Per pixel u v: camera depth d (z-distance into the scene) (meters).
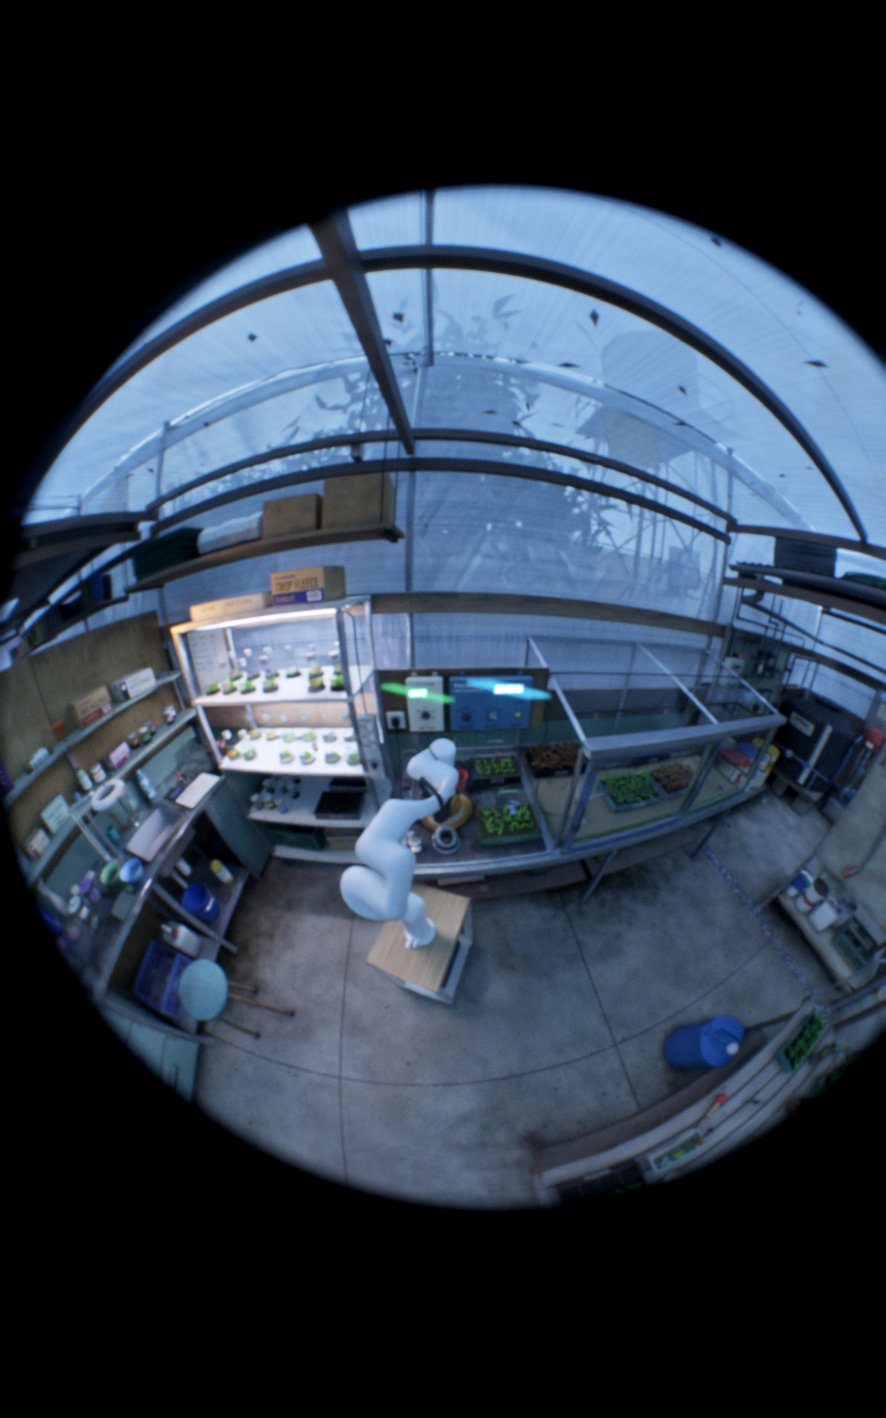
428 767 0.690
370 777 1.255
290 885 1.376
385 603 1.353
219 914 0.847
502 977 1.083
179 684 1.223
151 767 0.866
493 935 1.337
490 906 1.530
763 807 2.177
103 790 0.338
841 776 1.836
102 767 0.481
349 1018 0.711
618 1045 0.638
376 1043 0.621
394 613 1.387
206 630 1.115
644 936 1.252
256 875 1.281
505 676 1.170
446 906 0.940
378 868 0.479
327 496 0.783
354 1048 0.559
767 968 0.733
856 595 0.962
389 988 0.938
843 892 0.881
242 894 1.157
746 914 1.177
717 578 1.723
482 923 1.411
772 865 1.487
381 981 0.967
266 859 1.452
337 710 1.550
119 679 0.656
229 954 0.738
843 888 0.913
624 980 1.002
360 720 1.115
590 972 1.085
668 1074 0.391
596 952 1.203
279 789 1.507
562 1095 0.418
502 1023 0.825
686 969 0.966
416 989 0.897
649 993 0.889
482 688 1.137
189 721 1.309
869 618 0.593
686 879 1.605
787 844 1.634
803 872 1.137
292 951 0.959
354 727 1.127
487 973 1.103
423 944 0.768
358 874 0.514
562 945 1.269
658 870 1.729
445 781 0.669
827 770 1.727
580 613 1.576
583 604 1.554
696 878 1.593
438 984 0.634
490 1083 0.501
